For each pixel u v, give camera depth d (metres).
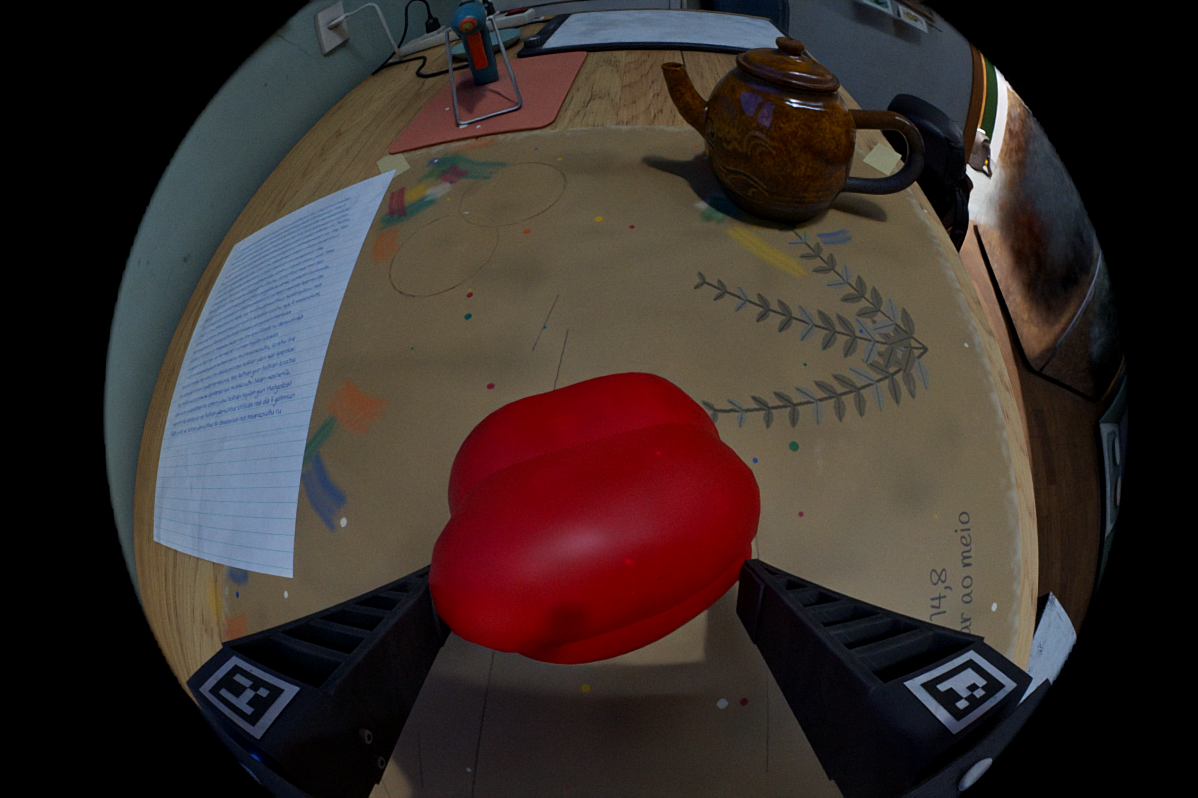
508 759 0.126
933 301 0.199
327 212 0.281
